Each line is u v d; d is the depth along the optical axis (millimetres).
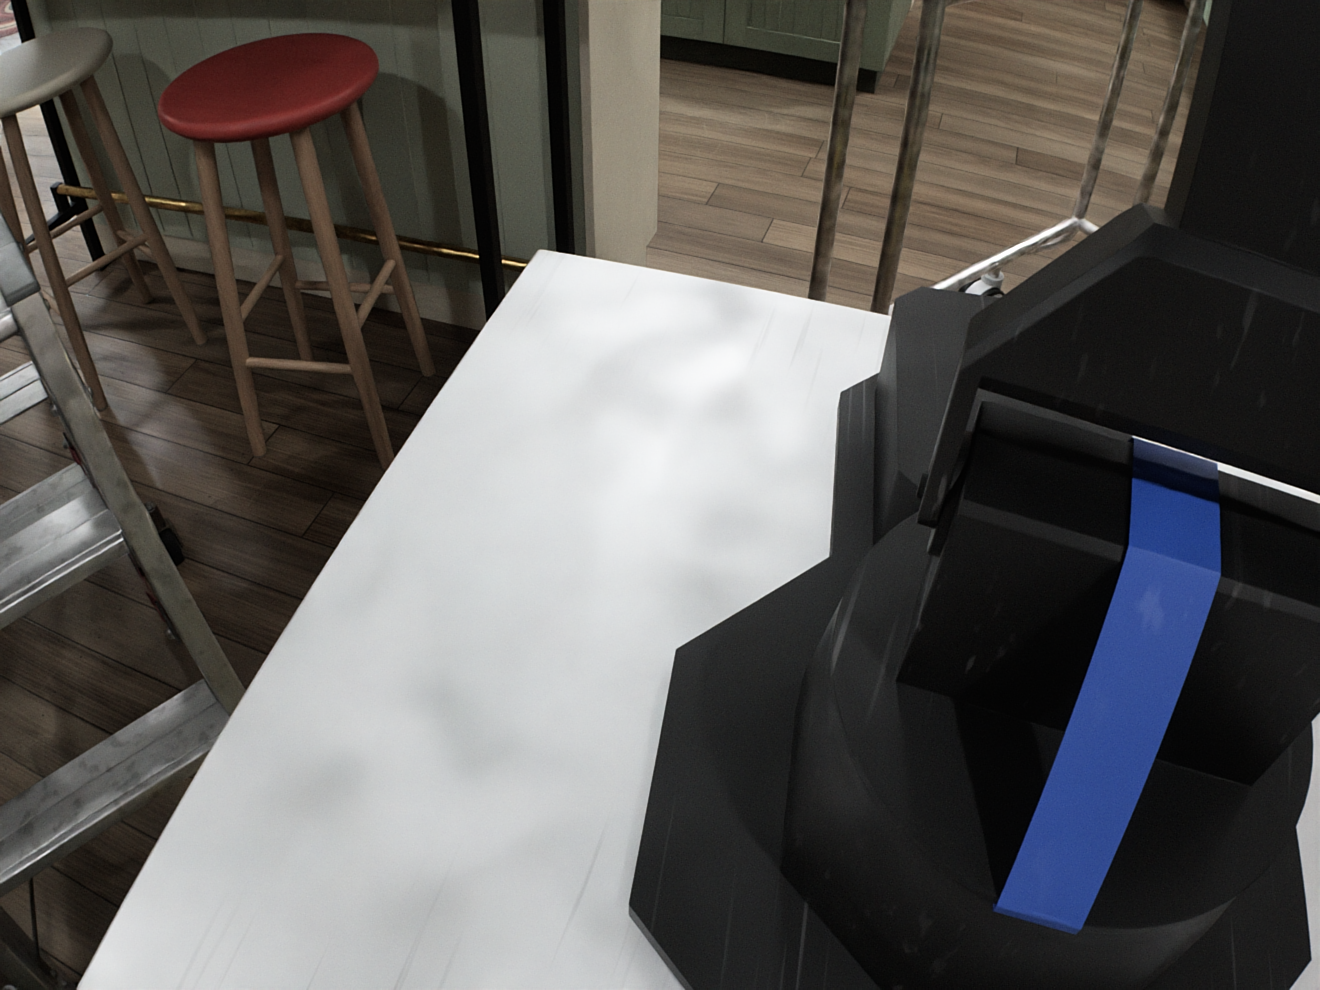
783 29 2607
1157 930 185
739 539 358
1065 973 202
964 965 208
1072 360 165
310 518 1625
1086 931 184
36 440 1760
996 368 172
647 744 304
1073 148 2525
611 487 375
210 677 990
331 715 309
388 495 372
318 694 314
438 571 348
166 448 1739
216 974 252
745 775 287
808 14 2546
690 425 397
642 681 319
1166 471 183
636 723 309
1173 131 2657
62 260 2180
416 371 1870
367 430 1764
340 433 1759
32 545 891
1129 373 161
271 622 1486
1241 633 172
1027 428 192
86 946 1134
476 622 334
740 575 347
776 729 297
